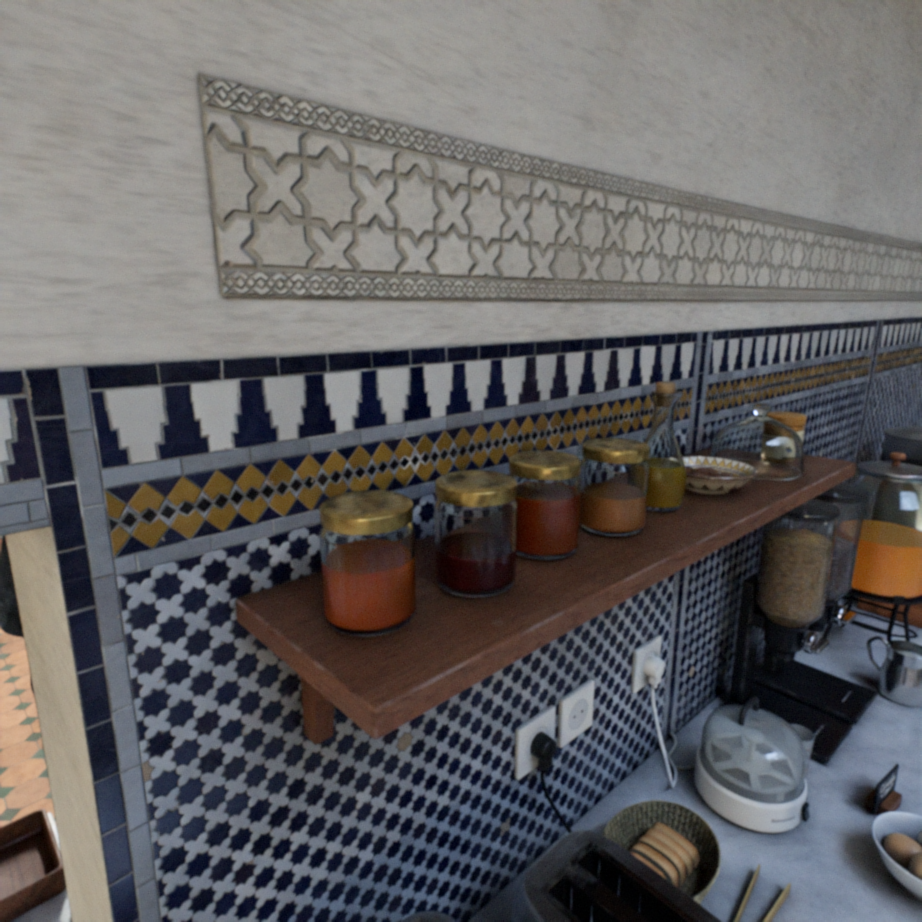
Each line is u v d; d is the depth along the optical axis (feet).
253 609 1.775
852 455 5.845
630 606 3.506
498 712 2.842
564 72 2.401
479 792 2.851
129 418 1.568
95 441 1.527
